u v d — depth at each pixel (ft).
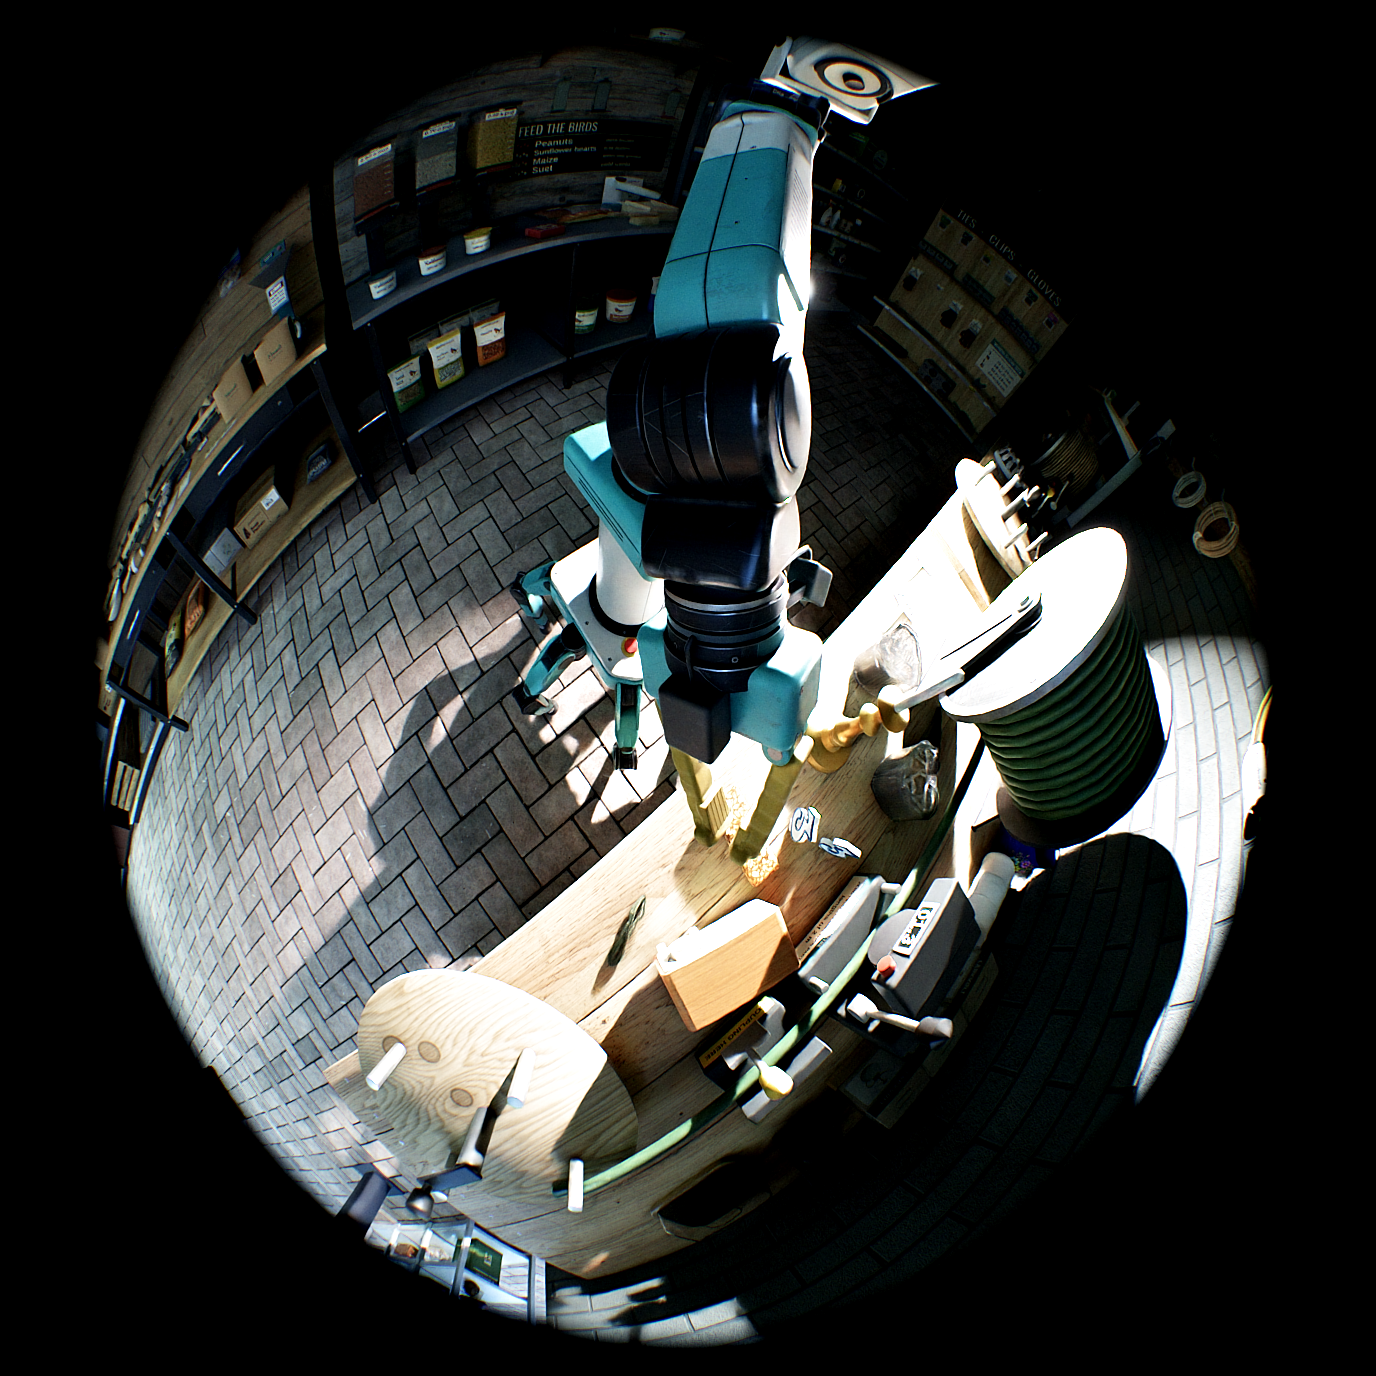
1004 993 1.269
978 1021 1.275
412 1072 0.859
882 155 2.914
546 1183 0.793
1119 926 0.766
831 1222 0.641
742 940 1.260
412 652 3.983
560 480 5.045
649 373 0.426
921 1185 0.565
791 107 0.280
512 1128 0.891
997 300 5.040
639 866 1.523
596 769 4.134
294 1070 1.525
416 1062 0.887
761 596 0.608
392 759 3.607
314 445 3.659
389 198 1.205
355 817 3.292
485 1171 0.735
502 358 4.779
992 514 2.737
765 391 0.372
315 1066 1.807
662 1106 1.194
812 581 0.829
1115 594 0.755
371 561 4.122
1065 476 3.194
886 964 0.989
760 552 0.508
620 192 3.524
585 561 3.247
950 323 6.740
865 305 8.781
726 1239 0.779
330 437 3.762
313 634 3.650
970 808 1.957
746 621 0.585
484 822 3.706
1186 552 1.044
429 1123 0.769
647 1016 1.337
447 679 4.010
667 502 0.563
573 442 1.892
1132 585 2.049
